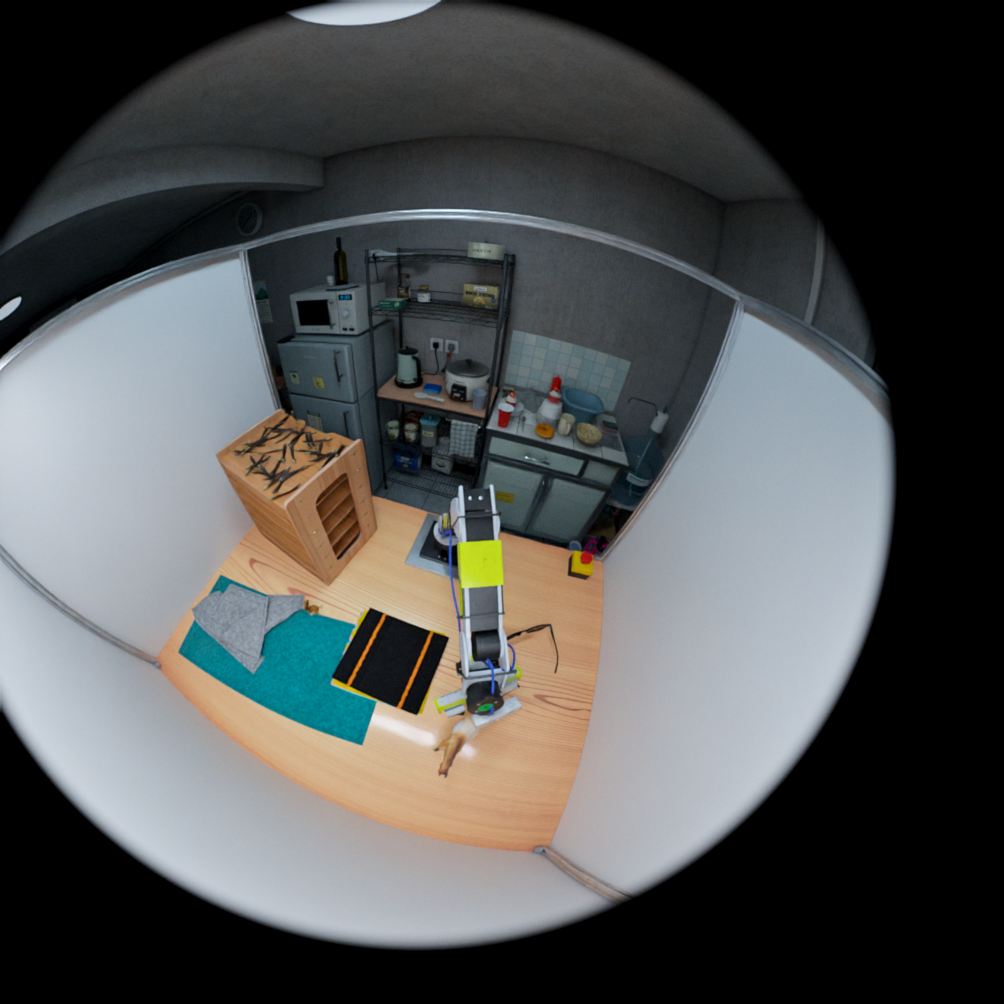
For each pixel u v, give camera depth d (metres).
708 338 0.937
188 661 0.579
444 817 0.347
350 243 1.478
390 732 0.520
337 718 0.535
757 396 0.262
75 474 0.338
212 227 1.561
